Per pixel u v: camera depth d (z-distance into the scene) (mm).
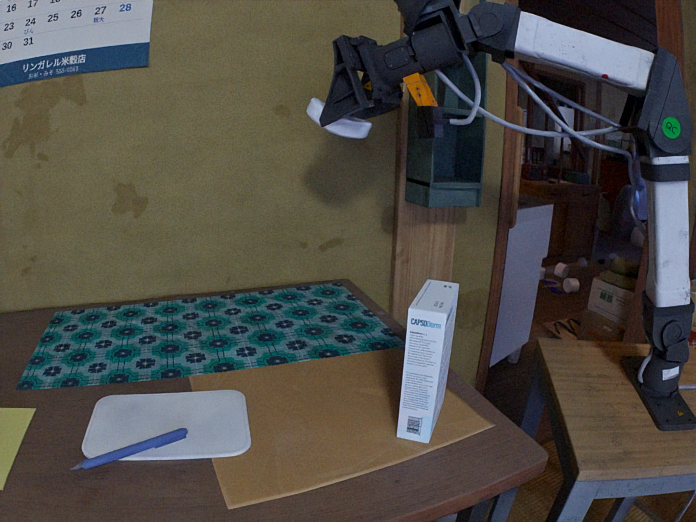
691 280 1633
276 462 403
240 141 781
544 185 3215
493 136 987
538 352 701
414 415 434
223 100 745
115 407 450
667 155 426
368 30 802
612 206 5104
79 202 691
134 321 681
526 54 461
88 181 687
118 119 678
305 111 810
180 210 775
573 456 437
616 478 399
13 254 656
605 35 3955
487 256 1083
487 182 1018
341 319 733
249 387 529
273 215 849
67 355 550
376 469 399
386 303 1007
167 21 655
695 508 969
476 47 530
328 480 383
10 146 600
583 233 3595
